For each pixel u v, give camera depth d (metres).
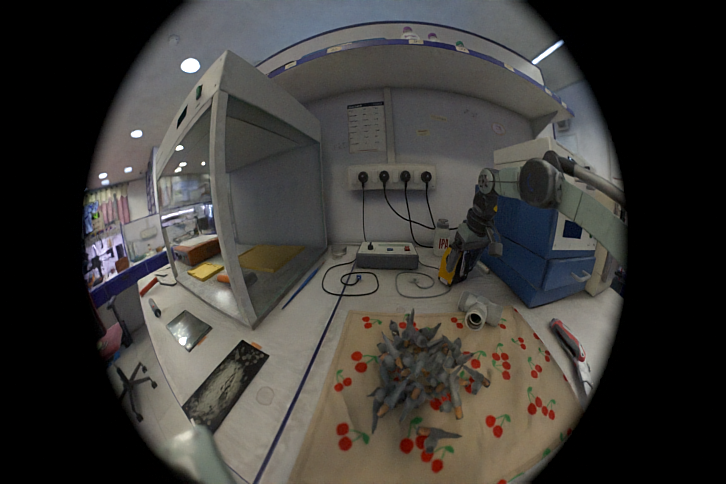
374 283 0.359
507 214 0.261
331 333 0.225
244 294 0.204
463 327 0.199
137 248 0.639
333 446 0.080
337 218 0.623
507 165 0.258
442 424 0.085
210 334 0.182
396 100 0.446
